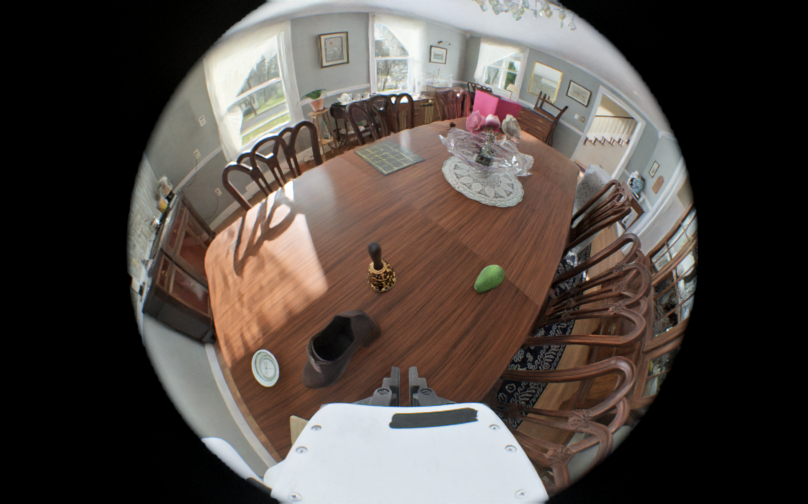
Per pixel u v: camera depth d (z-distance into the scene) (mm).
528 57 1598
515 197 669
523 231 569
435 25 1489
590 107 1431
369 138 2594
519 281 464
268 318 371
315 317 392
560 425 180
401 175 704
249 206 615
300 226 547
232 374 250
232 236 515
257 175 602
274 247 497
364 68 1708
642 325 152
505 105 934
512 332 385
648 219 943
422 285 454
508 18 657
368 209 592
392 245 517
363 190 647
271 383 262
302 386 291
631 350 406
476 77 2709
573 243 838
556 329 1061
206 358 598
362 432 50
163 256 359
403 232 543
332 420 56
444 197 638
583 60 687
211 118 713
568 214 651
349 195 631
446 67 2484
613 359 180
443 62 2330
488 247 525
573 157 2391
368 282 446
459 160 797
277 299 405
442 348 369
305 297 417
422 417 66
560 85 1607
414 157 788
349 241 519
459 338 382
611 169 2506
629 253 345
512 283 461
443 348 369
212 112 674
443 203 620
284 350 333
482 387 313
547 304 748
